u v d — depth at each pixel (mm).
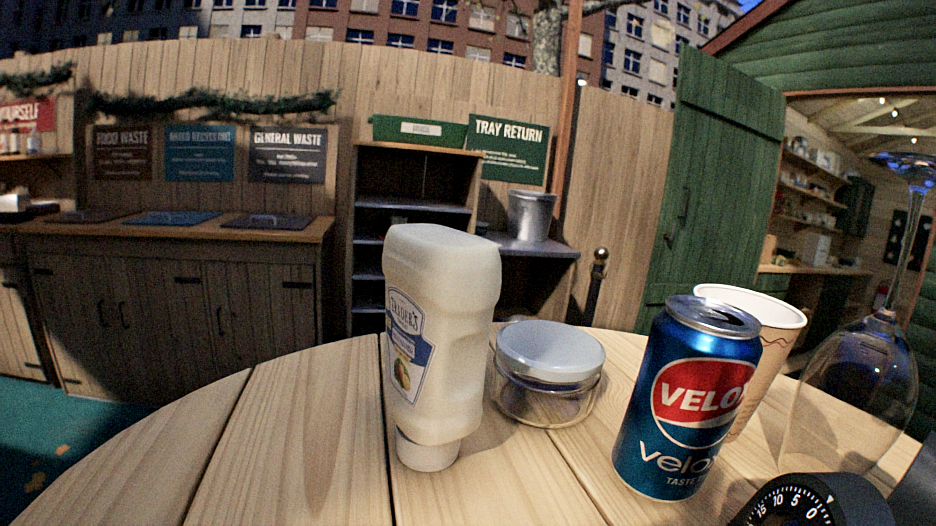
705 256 1612
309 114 1618
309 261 1388
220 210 1665
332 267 1861
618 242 2439
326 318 1634
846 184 2796
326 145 1725
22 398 1026
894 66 900
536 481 194
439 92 1876
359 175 1693
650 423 168
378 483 183
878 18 910
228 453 181
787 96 1504
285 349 1455
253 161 1645
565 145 2077
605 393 291
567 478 197
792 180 2455
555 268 1917
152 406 1343
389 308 194
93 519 106
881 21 903
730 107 1406
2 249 944
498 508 173
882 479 149
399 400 191
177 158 1522
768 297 238
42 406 1048
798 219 2479
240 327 1377
